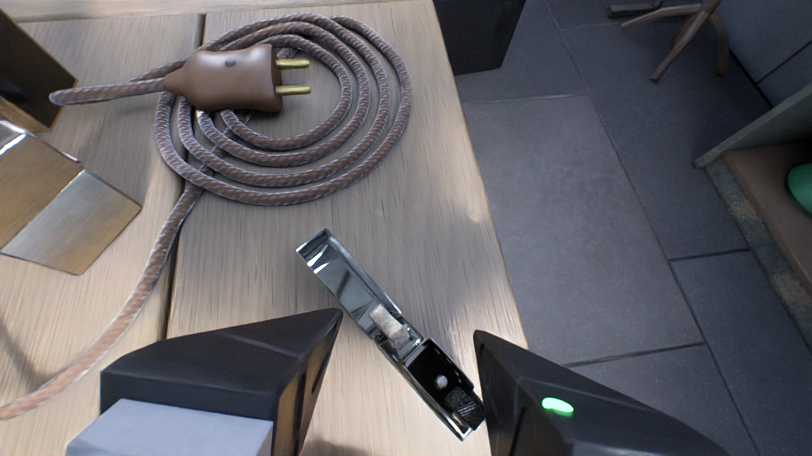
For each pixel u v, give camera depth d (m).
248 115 0.176
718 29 1.170
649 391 0.833
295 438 0.069
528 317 0.893
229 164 0.159
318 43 0.204
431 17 0.218
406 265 0.151
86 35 0.200
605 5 1.426
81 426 0.122
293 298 0.143
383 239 0.155
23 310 0.137
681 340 0.884
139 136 0.173
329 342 0.094
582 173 1.082
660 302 0.923
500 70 1.251
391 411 0.128
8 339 0.132
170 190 0.161
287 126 0.179
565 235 0.992
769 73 1.226
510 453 0.068
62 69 0.176
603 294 0.926
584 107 1.194
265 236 0.154
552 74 1.253
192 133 0.169
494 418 0.079
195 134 0.174
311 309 0.142
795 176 0.950
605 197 1.050
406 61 0.201
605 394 0.068
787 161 1.007
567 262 0.959
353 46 0.200
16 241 0.115
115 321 0.131
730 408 0.824
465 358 0.136
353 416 0.126
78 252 0.137
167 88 0.162
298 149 0.173
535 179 1.066
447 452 0.123
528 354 0.089
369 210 0.161
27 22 0.205
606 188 1.063
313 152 0.166
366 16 0.216
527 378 0.070
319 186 0.158
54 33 0.199
